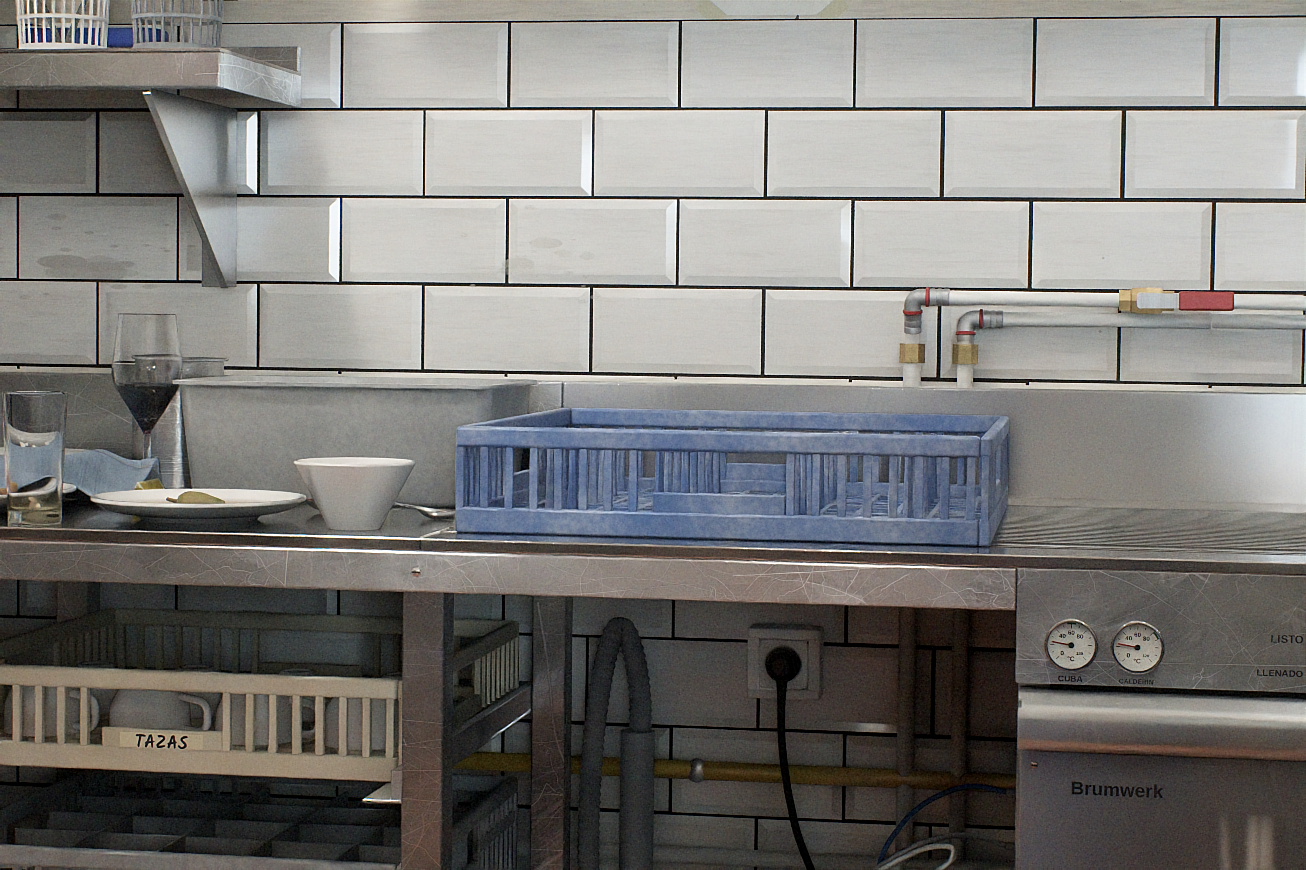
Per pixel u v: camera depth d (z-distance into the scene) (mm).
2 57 2837
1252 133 2900
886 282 2978
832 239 2985
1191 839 2262
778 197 2998
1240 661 2249
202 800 3051
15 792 3186
